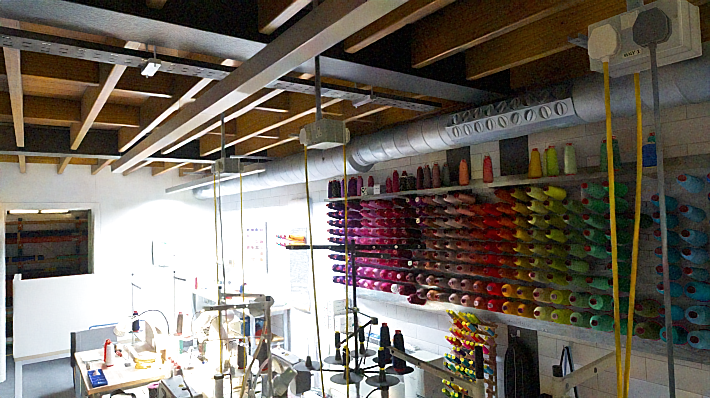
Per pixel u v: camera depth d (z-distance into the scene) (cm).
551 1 151.6
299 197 488.9
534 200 259.5
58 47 150.6
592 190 219.6
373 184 374.9
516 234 250.7
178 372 277.8
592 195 224.2
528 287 253.3
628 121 220.6
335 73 199.6
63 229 875.2
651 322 207.6
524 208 253.6
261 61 128.8
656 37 72.0
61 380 533.7
